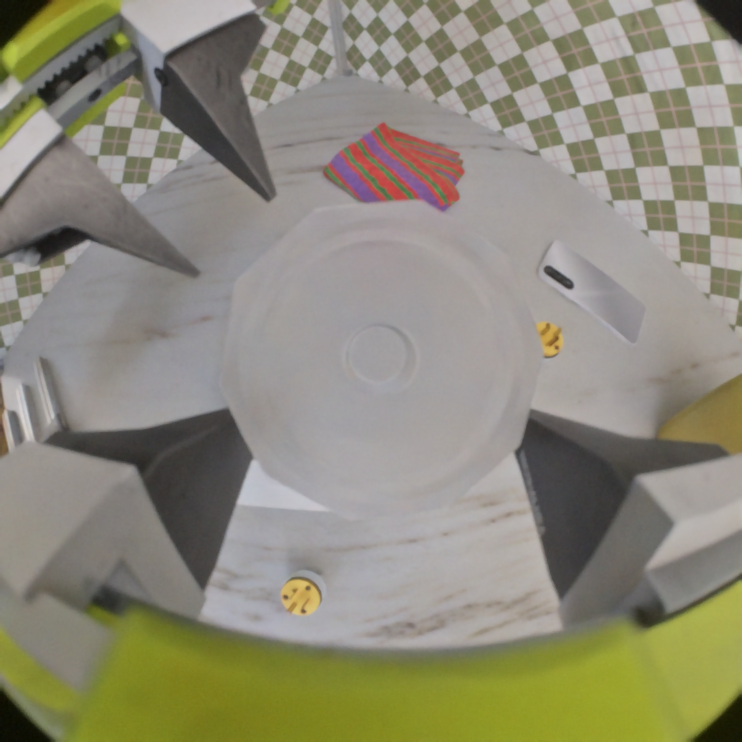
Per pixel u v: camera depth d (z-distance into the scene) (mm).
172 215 433
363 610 262
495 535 278
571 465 57
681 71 155
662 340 325
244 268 385
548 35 245
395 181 377
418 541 281
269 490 145
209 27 53
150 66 56
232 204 425
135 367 354
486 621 250
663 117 223
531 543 272
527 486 78
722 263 282
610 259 364
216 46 59
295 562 280
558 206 395
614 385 313
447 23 321
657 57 165
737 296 285
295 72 487
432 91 469
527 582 259
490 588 261
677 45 132
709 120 172
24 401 330
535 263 365
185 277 389
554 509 62
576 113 321
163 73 58
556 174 417
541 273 352
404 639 250
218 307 370
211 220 419
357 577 273
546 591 254
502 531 278
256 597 269
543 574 260
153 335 366
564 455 60
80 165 51
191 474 57
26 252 58
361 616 260
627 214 381
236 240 401
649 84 203
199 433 62
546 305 347
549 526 63
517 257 369
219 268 388
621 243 373
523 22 250
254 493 145
